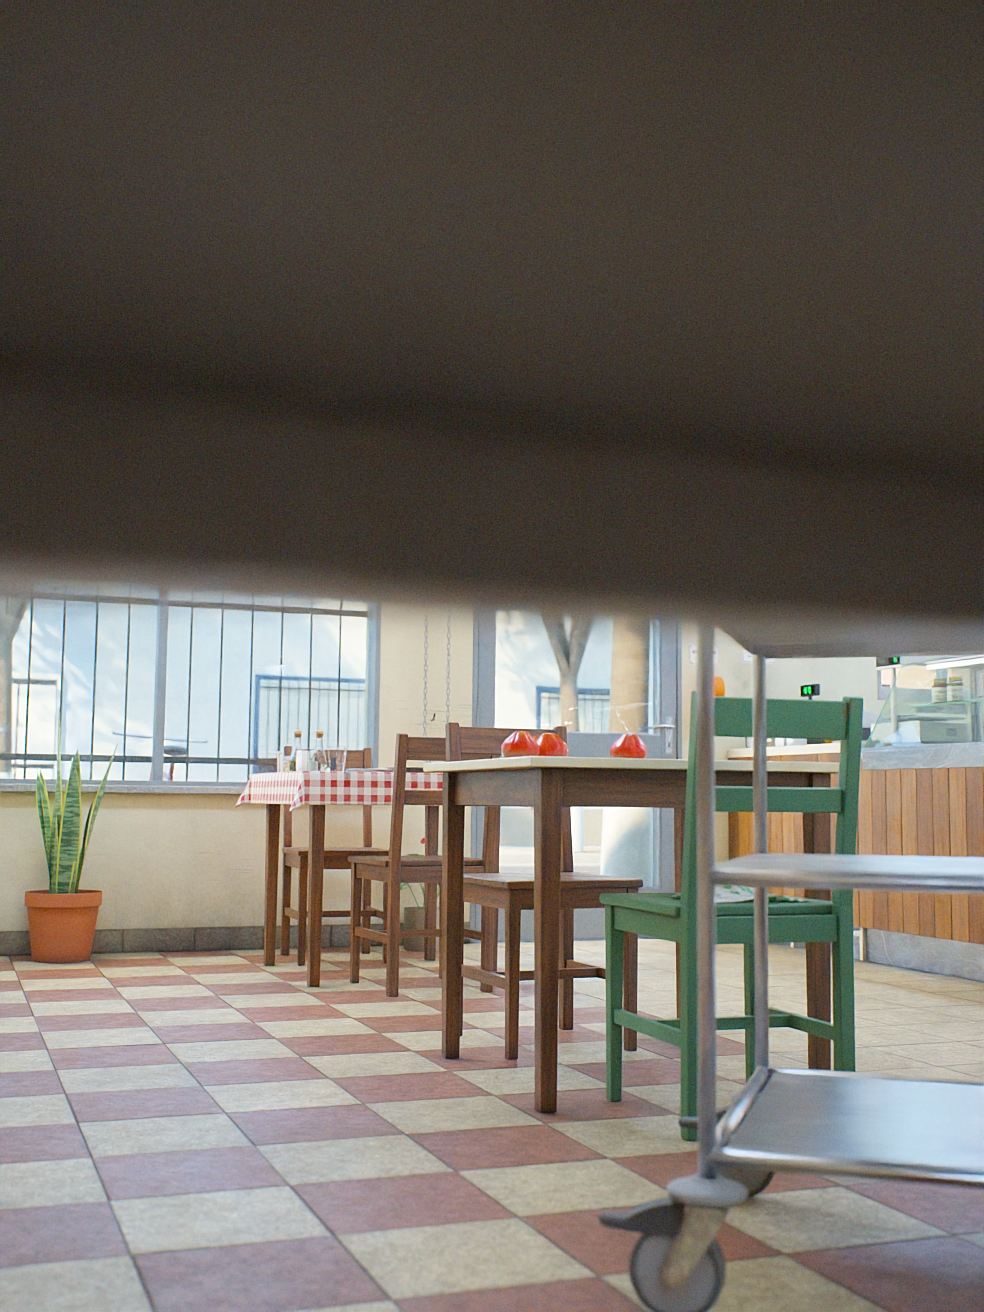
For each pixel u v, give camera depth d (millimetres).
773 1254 2114
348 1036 4009
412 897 6561
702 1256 1833
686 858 2868
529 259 221
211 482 295
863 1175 1790
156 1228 2209
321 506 302
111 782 6138
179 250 219
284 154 186
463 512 314
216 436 296
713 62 162
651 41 157
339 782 5089
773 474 343
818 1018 3285
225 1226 2223
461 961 3717
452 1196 2403
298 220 207
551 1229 2225
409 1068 3542
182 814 6234
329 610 331
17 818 5995
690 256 219
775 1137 1932
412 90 169
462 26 155
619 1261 2074
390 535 307
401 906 6539
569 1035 4067
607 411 307
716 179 192
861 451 339
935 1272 2039
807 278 228
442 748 4924
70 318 251
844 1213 2329
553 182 193
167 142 183
